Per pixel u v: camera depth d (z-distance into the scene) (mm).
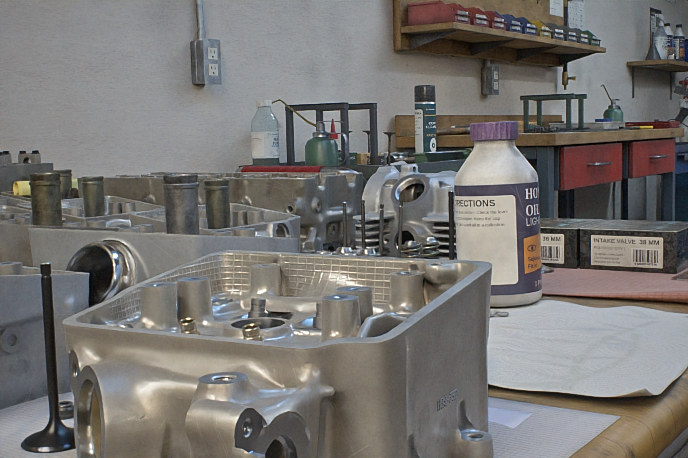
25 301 576
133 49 2203
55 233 750
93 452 444
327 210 1258
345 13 2905
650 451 524
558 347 705
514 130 864
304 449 383
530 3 3915
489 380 606
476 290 476
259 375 402
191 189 774
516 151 866
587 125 3544
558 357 672
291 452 380
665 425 550
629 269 1052
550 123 3616
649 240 1037
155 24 2257
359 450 403
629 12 5100
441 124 3349
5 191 1633
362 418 401
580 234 1077
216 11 2430
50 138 2019
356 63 2964
